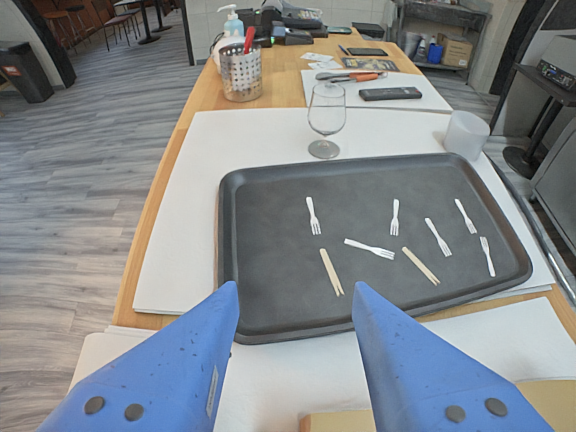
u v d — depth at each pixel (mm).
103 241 1613
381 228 529
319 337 414
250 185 599
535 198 1790
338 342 408
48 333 1206
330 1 2766
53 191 1898
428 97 895
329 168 620
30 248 1548
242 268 477
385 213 551
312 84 921
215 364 82
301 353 398
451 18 2481
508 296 451
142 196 1856
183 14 2755
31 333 1198
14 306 1287
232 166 652
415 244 505
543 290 452
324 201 571
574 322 410
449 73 3269
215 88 931
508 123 2278
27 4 2529
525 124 2310
